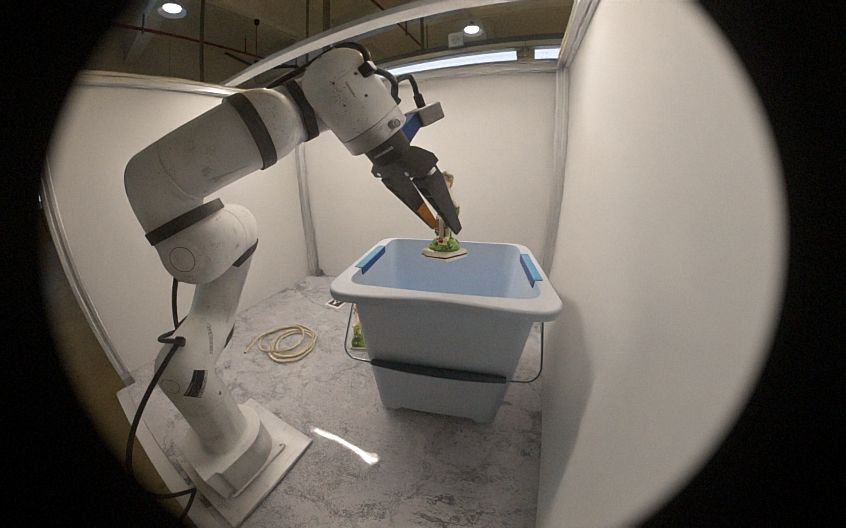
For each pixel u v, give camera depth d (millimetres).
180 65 4066
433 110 293
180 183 189
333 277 1124
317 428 420
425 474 338
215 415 272
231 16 3554
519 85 614
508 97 637
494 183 729
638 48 177
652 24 143
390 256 564
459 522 258
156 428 343
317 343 682
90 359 1180
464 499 292
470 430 419
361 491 307
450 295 321
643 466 108
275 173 906
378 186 895
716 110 93
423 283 597
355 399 498
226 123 182
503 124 666
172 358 238
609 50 253
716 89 90
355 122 228
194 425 256
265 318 791
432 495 302
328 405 478
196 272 210
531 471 324
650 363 144
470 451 375
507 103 643
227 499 251
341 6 3908
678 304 127
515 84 618
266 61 531
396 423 441
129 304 478
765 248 65
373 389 528
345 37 461
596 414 207
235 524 218
